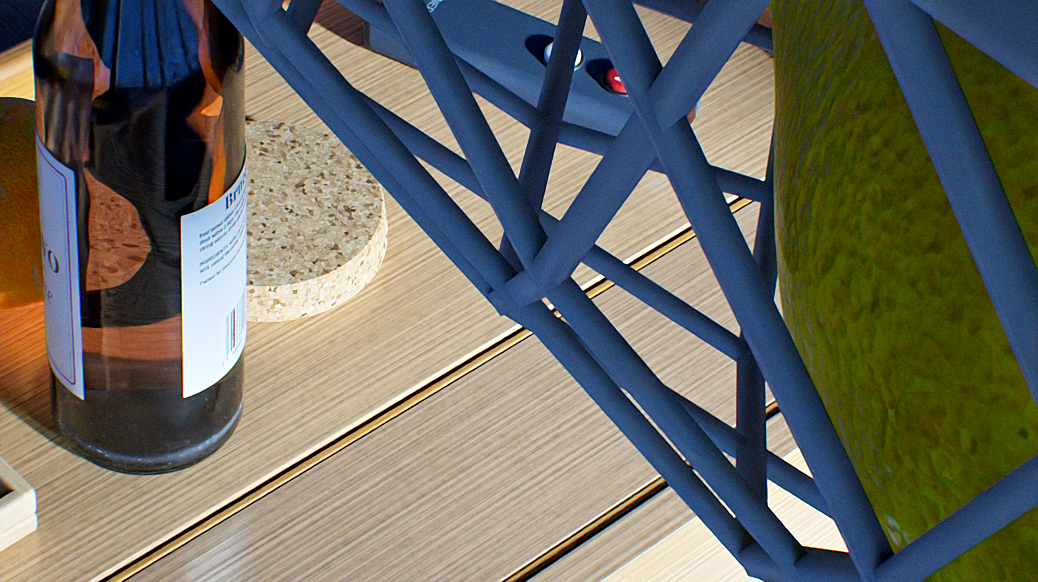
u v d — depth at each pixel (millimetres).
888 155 167
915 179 165
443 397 1091
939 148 120
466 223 189
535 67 1213
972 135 120
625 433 197
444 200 188
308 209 1137
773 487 1085
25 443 1057
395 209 1169
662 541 1043
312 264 1113
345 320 1118
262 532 1034
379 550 1031
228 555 1024
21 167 1063
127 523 1031
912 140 166
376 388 1091
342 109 184
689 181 142
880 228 167
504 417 1086
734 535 202
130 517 1033
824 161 173
